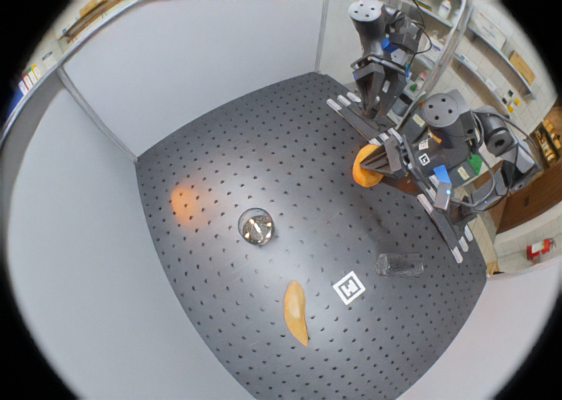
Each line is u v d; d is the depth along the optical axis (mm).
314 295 460
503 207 1399
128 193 482
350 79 1354
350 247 512
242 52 560
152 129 593
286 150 637
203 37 416
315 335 413
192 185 583
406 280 466
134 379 104
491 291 342
